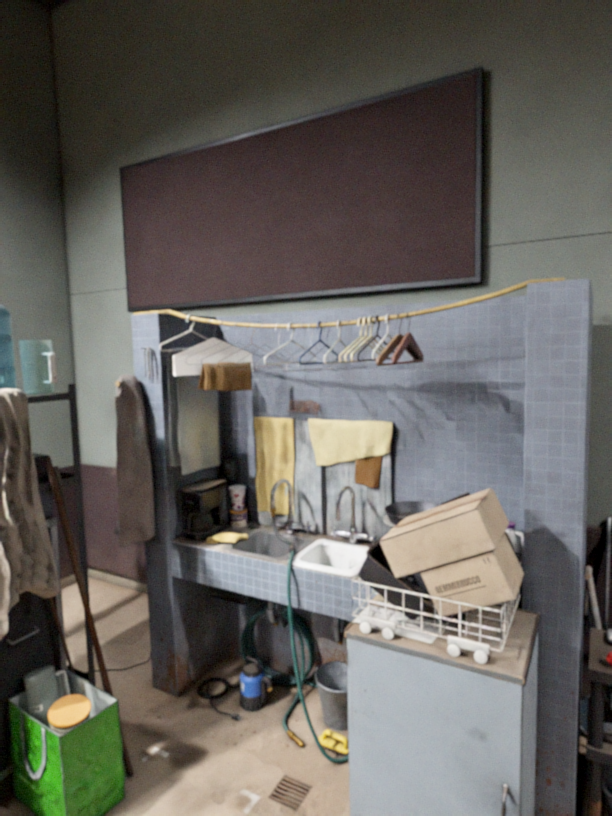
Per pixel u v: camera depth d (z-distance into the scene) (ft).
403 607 5.588
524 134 8.217
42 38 12.984
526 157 8.236
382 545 5.699
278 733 8.426
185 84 11.322
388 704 5.661
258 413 9.722
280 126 10.116
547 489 6.006
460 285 8.922
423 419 8.192
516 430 7.534
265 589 8.148
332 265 9.857
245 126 10.690
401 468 8.451
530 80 8.103
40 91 12.977
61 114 13.312
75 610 12.695
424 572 5.526
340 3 9.458
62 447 13.784
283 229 10.294
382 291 9.582
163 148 11.797
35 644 7.599
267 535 9.347
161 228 11.829
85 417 14.026
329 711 8.429
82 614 12.489
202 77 11.087
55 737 6.518
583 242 7.971
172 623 9.237
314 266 10.043
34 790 6.974
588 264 7.968
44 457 7.647
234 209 10.812
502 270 8.573
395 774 5.705
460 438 7.939
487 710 5.131
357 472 8.703
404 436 8.372
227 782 7.487
